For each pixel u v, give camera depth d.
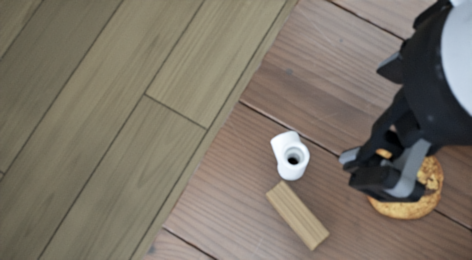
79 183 1.439
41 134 1.474
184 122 1.480
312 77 0.710
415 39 0.331
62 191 1.434
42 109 1.492
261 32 1.546
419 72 0.318
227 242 0.657
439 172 0.664
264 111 0.698
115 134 1.473
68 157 1.457
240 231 0.660
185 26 1.552
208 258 0.652
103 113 1.488
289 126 0.694
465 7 0.285
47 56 1.532
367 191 0.396
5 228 1.409
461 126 0.310
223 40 1.541
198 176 0.678
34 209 1.422
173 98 1.498
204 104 1.493
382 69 0.461
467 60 0.277
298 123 0.694
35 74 1.518
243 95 0.704
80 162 1.453
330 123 0.694
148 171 1.446
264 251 0.654
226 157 0.684
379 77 0.709
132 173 1.445
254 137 0.690
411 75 0.327
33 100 1.499
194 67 1.521
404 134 0.356
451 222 0.661
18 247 1.397
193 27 1.551
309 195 0.671
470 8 0.279
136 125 1.479
